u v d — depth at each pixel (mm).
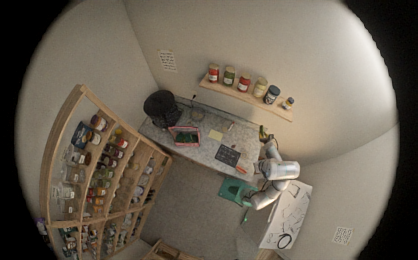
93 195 630
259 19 329
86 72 412
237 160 1133
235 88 734
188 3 341
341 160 712
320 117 633
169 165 1912
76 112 454
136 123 1209
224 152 1167
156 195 1711
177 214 1676
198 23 468
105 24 305
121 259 654
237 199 1071
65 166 305
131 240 1223
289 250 753
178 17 445
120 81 764
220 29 472
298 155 1307
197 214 1682
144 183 1346
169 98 1010
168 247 1306
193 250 1392
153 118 1012
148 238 1441
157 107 967
